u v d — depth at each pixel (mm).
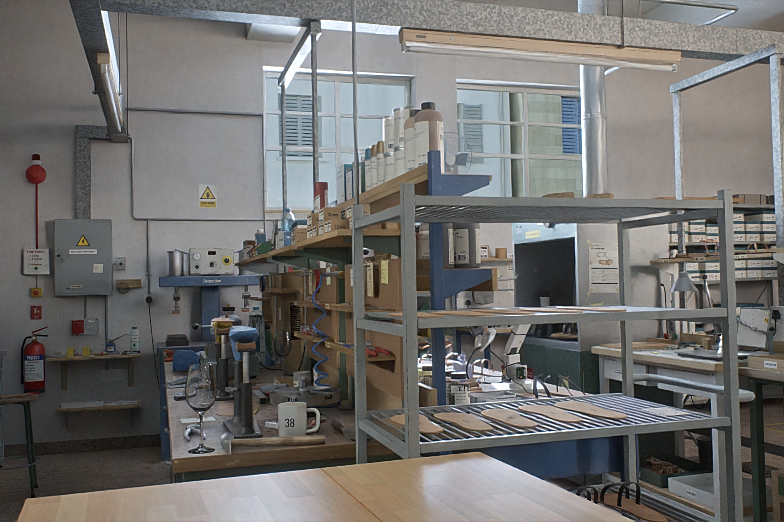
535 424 1773
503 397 2416
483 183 2207
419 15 3609
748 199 7582
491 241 7233
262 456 2003
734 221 7548
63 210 6140
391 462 1525
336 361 2842
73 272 6014
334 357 2873
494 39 3753
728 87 8101
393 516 1171
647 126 7787
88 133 6145
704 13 6488
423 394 2154
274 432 2257
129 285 6249
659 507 2082
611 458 2334
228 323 2984
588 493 2033
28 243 6056
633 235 4678
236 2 3358
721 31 4118
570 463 2292
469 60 7232
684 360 3681
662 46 4004
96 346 6177
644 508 1968
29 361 5878
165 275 6353
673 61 4059
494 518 1151
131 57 6334
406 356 1586
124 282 6238
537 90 7630
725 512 3506
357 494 1298
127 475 5315
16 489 5000
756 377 3372
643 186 7749
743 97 8154
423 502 1243
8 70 6057
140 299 6289
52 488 5007
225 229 6510
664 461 4301
